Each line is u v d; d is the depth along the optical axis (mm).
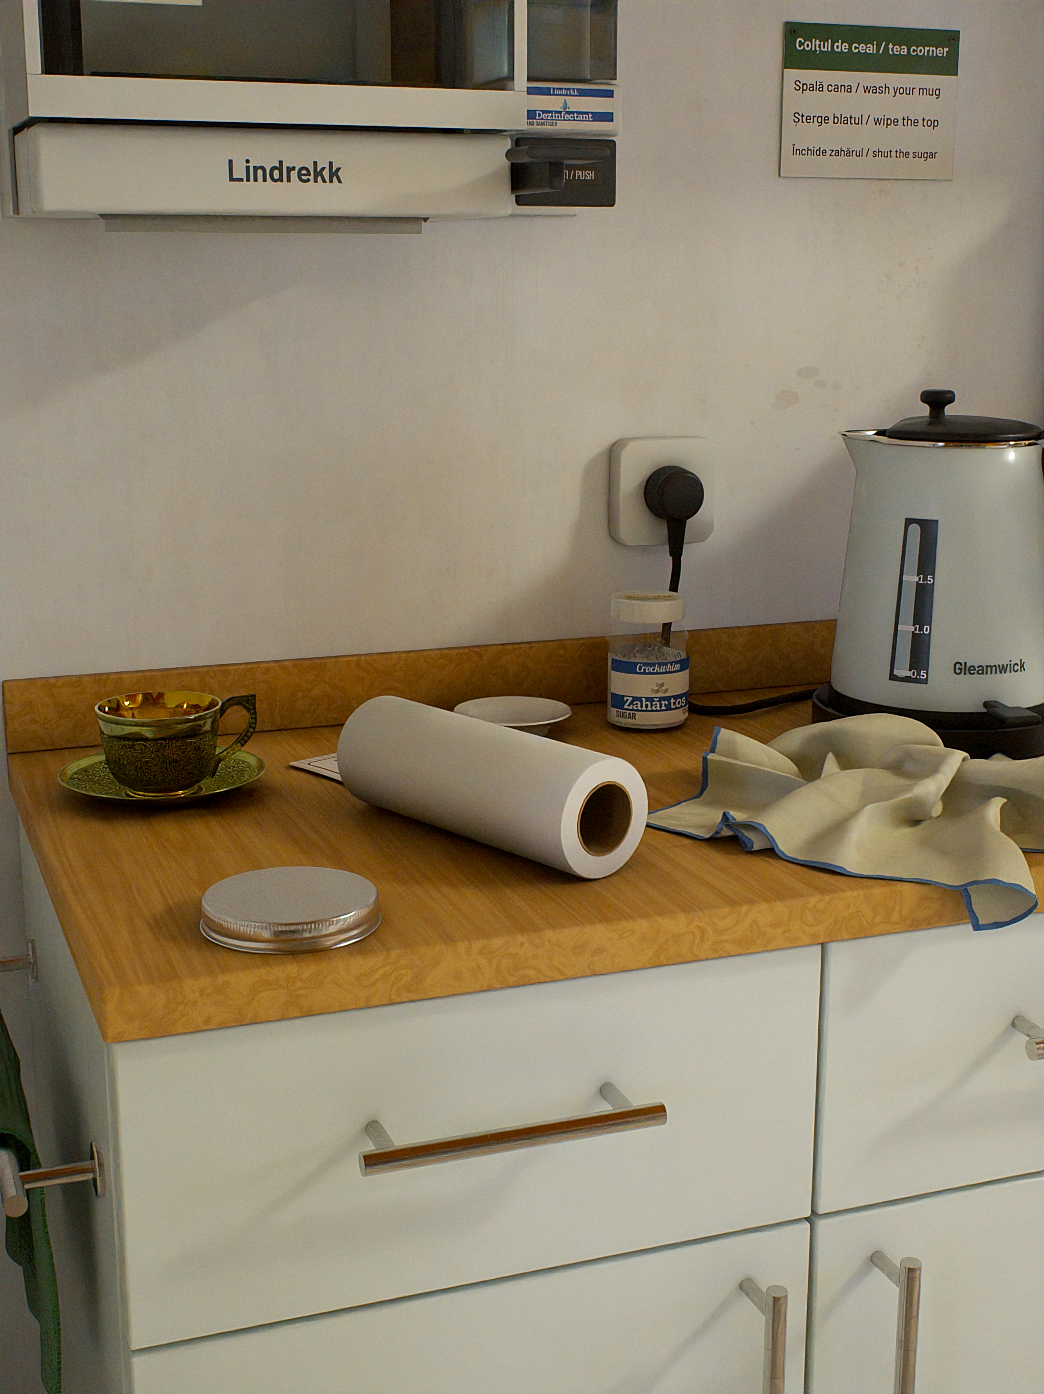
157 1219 906
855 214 1417
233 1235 922
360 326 1301
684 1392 1042
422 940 922
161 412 1266
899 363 1459
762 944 982
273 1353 944
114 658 1291
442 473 1346
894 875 1017
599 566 1406
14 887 1301
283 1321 950
